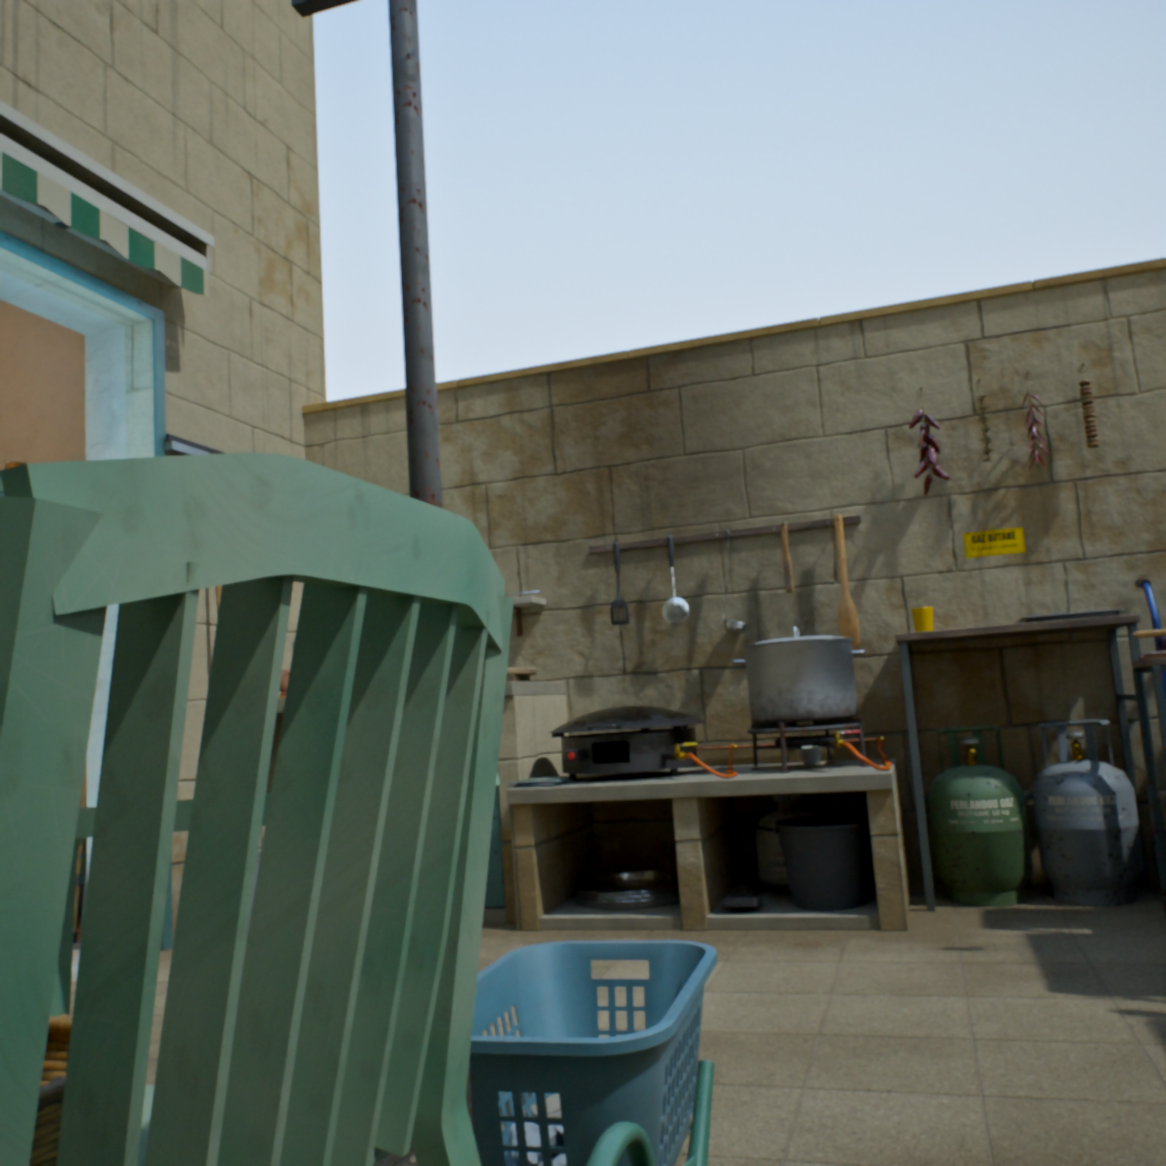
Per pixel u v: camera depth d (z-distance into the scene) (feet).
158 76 12.785
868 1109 5.751
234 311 13.799
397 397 14.672
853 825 10.468
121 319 12.117
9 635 1.197
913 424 12.305
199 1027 1.566
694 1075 5.706
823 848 10.439
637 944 6.273
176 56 13.166
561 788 11.056
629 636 13.309
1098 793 10.471
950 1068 6.283
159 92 12.772
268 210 14.817
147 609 1.418
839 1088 6.083
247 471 1.505
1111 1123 5.362
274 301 14.727
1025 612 11.902
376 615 1.963
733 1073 6.441
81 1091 1.404
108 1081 1.391
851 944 9.538
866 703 12.334
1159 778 11.317
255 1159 1.723
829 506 12.703
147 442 12.056
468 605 2.159
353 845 1.926
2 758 1.188
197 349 12.973
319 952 1.925
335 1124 1.899
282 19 15.715
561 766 13.042
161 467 1.382
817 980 8.412
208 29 13.883
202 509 1.432
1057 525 11.892
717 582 13.031
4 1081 1.220
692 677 13.005
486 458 14.185
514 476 14.030
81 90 11.487
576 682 13.464
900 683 12.240
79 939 12.283
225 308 13.616
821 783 10.245
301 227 15.631
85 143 11.463
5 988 1.213
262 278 14.497
